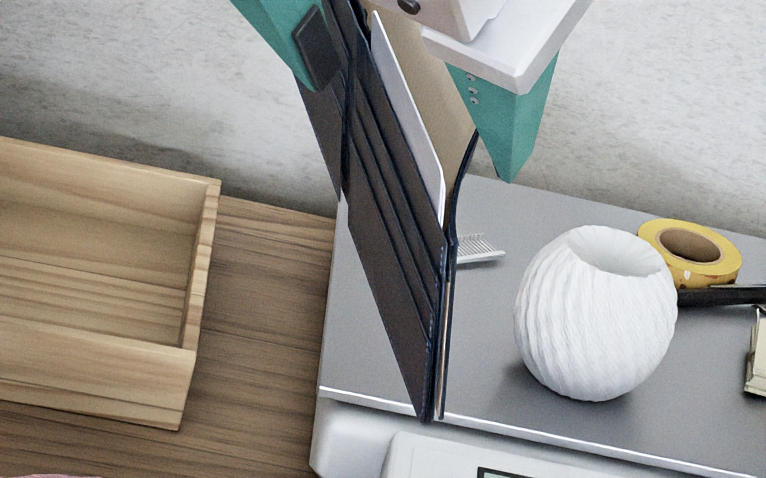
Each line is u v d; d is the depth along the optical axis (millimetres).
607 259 1018
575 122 1264
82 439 993
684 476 1001
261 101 1256
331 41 673
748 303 1132
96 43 1240
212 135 1264
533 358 1006
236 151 1269
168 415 1010
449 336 626
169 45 1241
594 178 1279
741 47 1246
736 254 1151
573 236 1014
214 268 1150
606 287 988
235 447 1016
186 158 1270
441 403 645
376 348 1013
